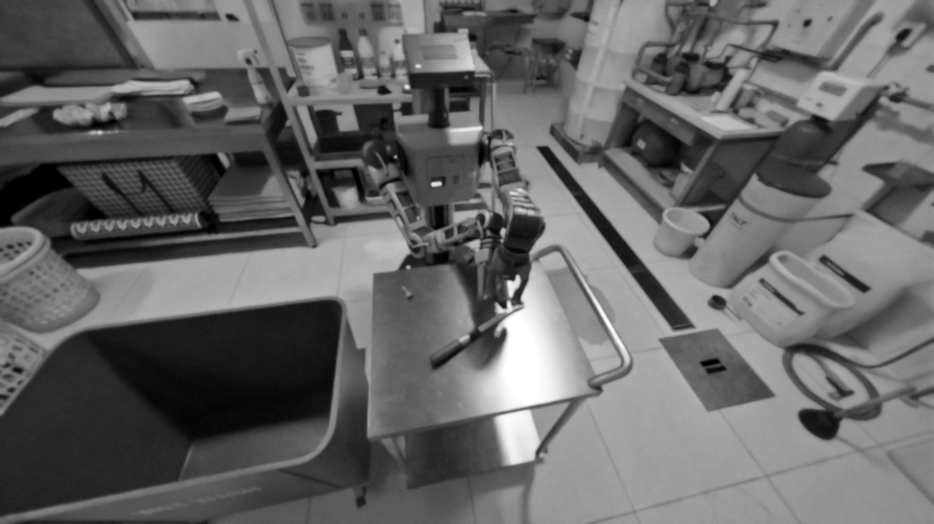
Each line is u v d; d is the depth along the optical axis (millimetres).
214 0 3182
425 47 844
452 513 1155
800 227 1928
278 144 2427
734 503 1201
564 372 718
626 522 1151
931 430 1412
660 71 2323
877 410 1453
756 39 2041
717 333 1745
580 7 3905
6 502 680
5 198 1845
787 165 1644
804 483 1254
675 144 2487
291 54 1861
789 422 1419
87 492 825
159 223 1847
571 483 1231
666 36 2456
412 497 1185
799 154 1708
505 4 4150
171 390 1088
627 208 2579
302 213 1935
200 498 747
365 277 1959
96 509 637
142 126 1457
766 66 2004
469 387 687
